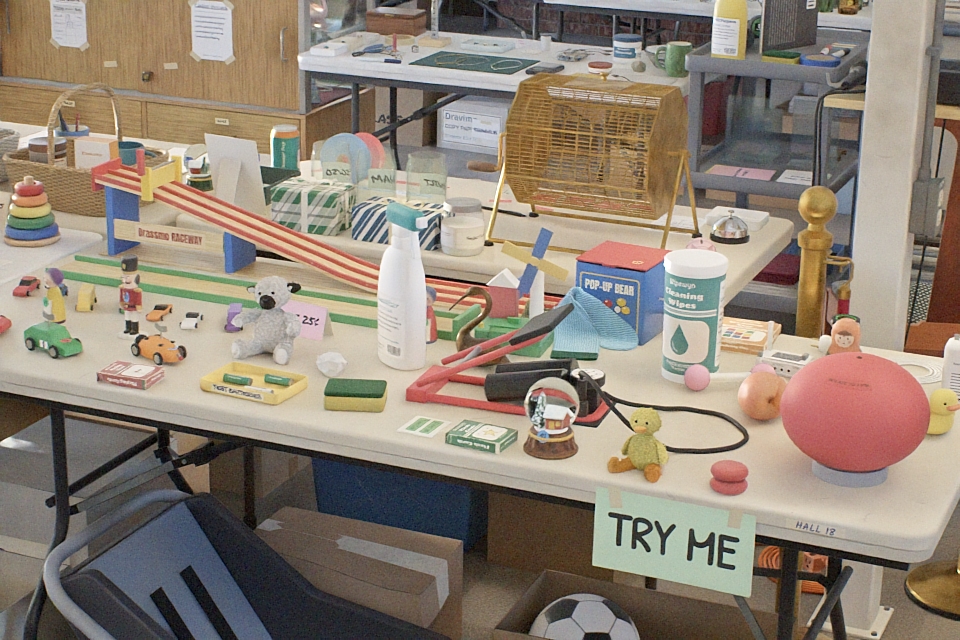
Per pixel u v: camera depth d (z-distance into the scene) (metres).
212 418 2.989
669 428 2.928
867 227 3.616
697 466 2.786
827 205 3.412
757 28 5.610
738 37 5.223
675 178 3.766
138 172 3.632
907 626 3.896
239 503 4.427
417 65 5.712
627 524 2.738
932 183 3.570
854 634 3.846
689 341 3.092
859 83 3.739
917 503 2.671
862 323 3.675
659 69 5.717
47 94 6.393
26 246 3.803
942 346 4.226
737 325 3.343
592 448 2.845
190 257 3.746
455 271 3.793
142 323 3.367
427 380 2.996
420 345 3.147
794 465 2.795
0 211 3.924
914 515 2.632
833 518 2.617
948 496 2.696
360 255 3.868
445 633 3.728
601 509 2.749
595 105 3.962
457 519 4.146
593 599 3.507
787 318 5.808
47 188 4.052
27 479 3.739
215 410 2.983
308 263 3.571
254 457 4.436
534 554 4.091
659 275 3.308
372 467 2.952
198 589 3.501
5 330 3.296
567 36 10.489
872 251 3.626
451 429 2.859
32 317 3.388
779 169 5.457
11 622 3.496
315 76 5.886
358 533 3.770
